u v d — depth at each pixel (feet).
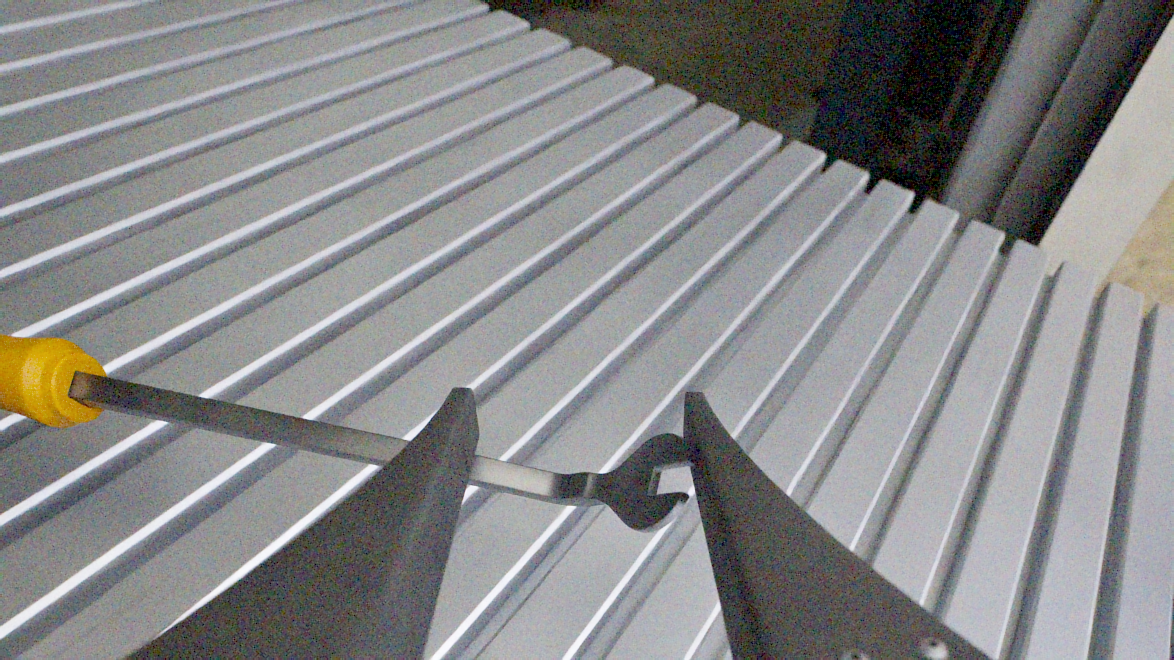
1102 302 1.493
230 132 1.158
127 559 0.724
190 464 0.783
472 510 0.871
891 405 1.115
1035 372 1.261
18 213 0.958
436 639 0.728
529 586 0.834
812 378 1.111
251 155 1.127
